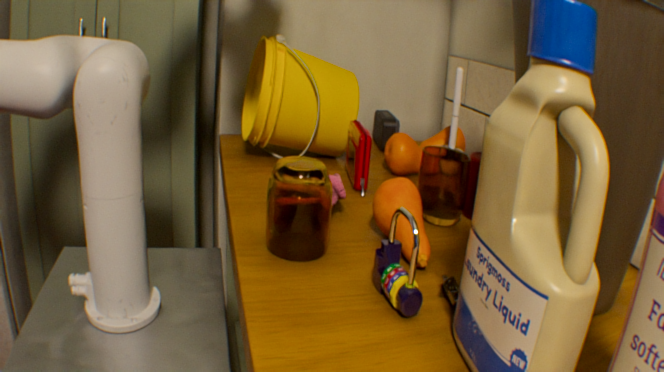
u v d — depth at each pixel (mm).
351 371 330
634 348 199
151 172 1169
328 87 790
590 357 341
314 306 409
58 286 592
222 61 969
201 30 1555
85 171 485
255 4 953
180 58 1102
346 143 835
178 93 1126
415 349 360
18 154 1022
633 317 205
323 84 787
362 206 658
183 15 1072
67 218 1126
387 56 1072
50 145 1057
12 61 417
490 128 320
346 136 824
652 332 184
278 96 751
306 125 790
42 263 1132
